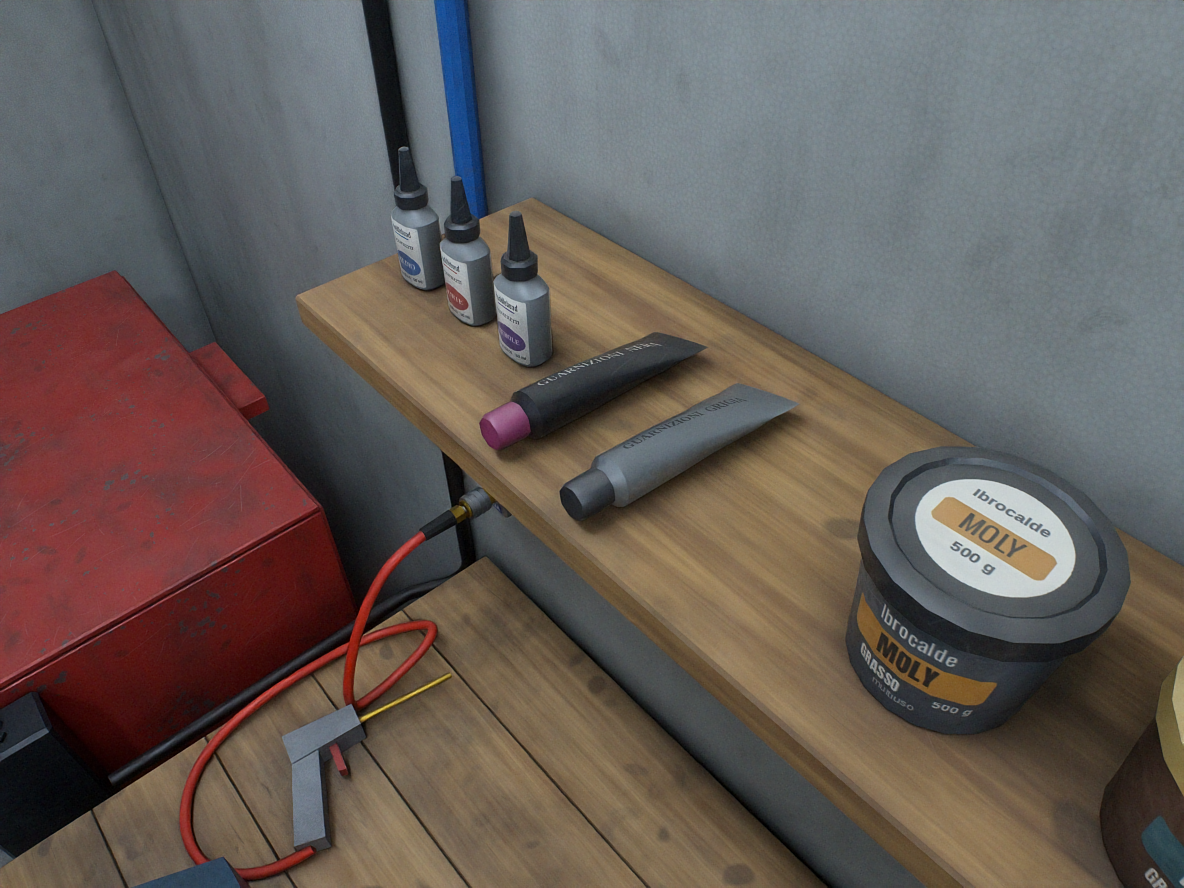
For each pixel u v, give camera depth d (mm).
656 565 419
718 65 493
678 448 444
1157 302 368
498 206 753
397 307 586
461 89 660
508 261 491
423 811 929
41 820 987
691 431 451
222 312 1810
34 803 966
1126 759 314
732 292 576
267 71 1009
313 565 1178
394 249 968
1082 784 333
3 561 1059
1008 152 388
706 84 507
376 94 828
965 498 336
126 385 1317
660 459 437
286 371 1617
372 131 872
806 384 519
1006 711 339
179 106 1356
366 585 1988
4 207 1557
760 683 370
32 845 997
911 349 484
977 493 338
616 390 494
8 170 1530
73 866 883
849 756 345
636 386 520
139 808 930
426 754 978
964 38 378
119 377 1332
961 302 445
